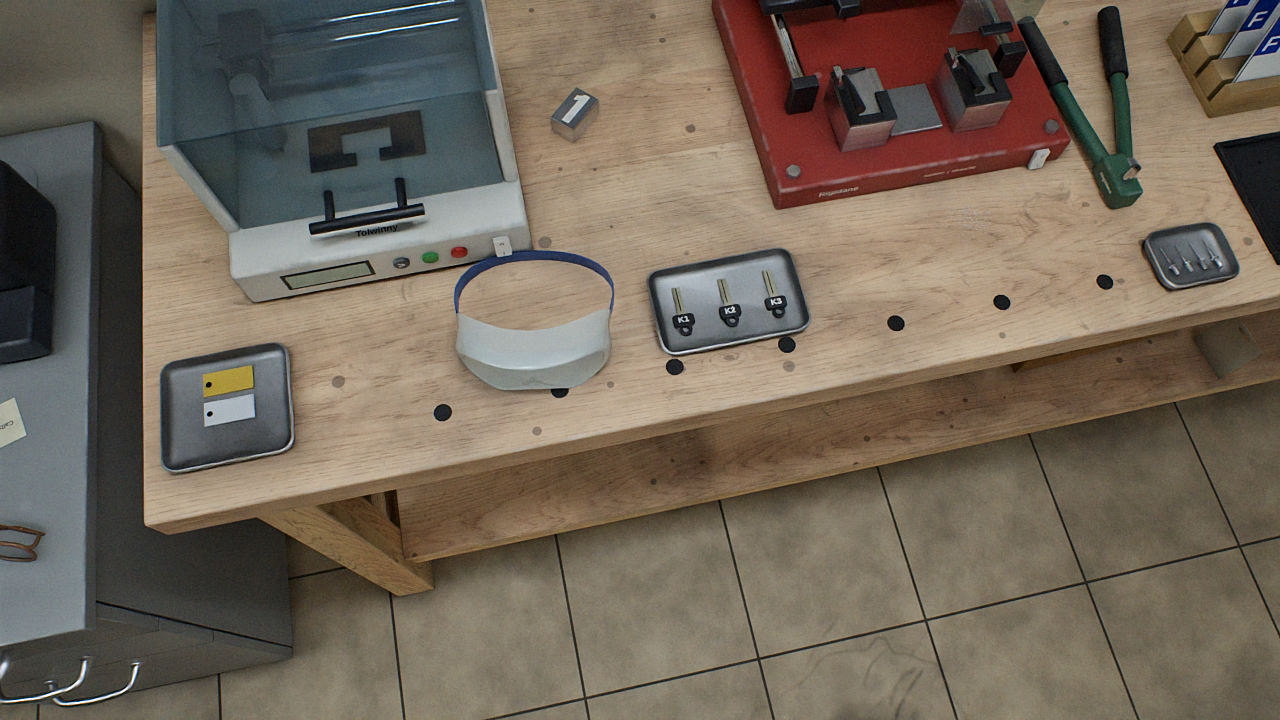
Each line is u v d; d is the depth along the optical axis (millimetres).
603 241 984
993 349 939
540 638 1689
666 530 1768
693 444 1579
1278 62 1012
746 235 988
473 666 1669
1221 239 979
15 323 1072
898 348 939
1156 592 1729
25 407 1085
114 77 1187
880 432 1590
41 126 1238
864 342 941
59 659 1214
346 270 918
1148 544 1764
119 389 1194
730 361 932
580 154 1026
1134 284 970
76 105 1217
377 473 884
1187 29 1058
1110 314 956
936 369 944
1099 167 1006
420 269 950
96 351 1133
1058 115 1005
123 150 1316
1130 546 1763
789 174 963
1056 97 1046
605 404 913
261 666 1665
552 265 972
